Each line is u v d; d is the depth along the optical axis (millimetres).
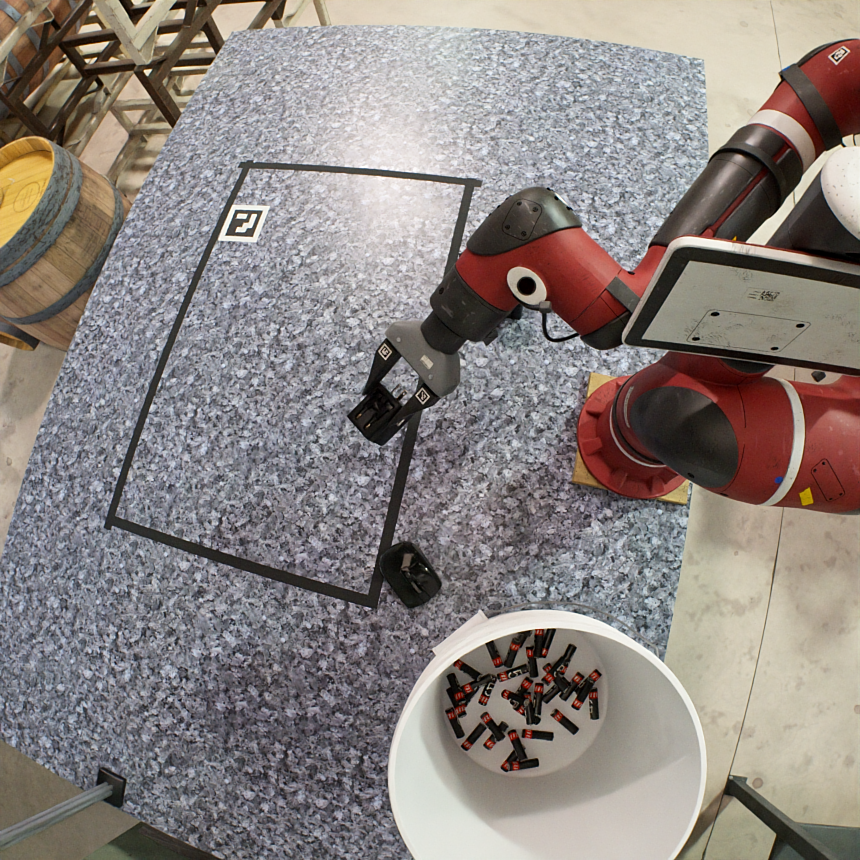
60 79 2306
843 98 414
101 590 892
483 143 1035
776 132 452
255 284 1011
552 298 527
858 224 244
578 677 747
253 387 954
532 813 609
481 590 817
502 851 511
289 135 1108
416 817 469
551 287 516
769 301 343
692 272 332
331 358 948
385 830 736
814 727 1264
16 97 1445
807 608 1357
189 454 936
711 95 1856
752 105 1824
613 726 687
